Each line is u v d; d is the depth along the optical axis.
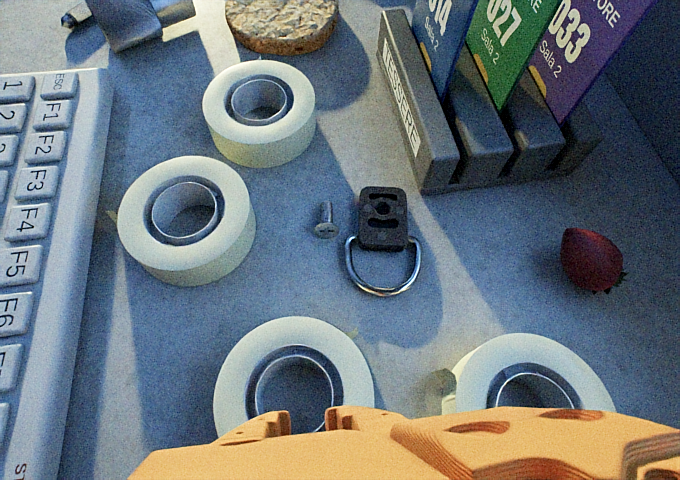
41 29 0.251
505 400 0.161
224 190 0.179
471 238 0.193
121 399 0.158
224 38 0.251
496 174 0.195
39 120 0.194
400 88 0.206
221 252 0.166
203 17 0.260
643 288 0.183
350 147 0.215
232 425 0.137
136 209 0.174
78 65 0.238
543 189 0.206
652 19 0.210
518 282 0.183
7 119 0.194
